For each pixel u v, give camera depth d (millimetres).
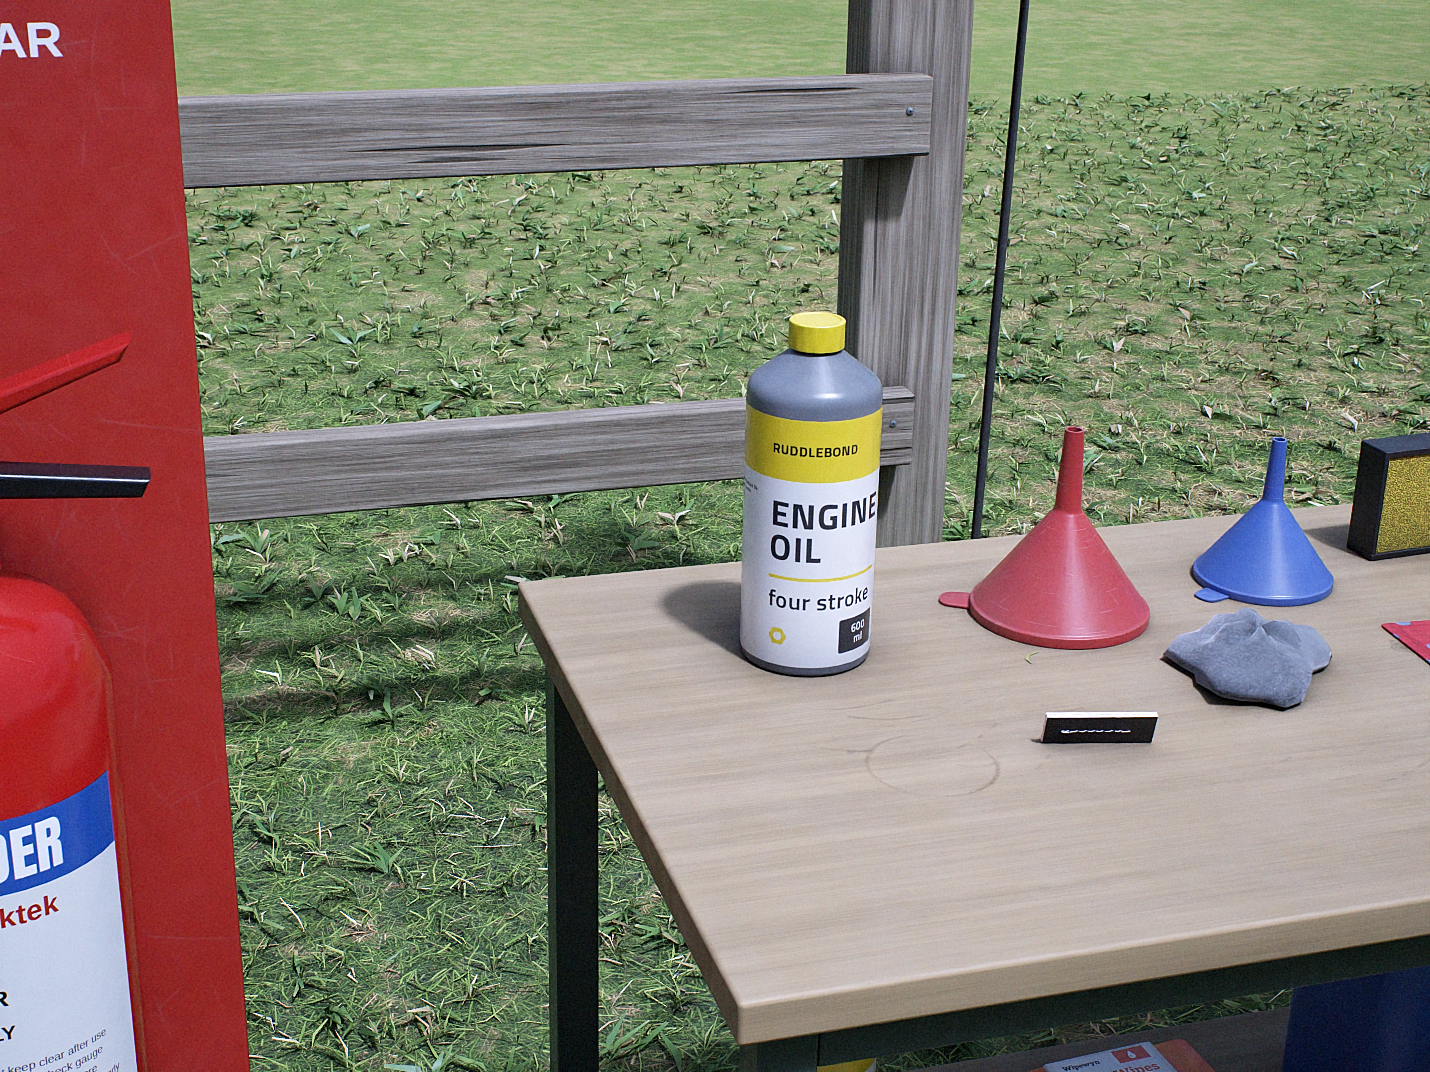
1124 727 1161
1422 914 1025
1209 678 1225
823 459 1189
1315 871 1043
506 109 2150
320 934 2058
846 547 1214
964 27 2305
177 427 1115
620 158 2204
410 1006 1947
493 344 3937
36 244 1060
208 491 2205
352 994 1963
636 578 1378
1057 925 991
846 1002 942
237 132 2081
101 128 1048
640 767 1131
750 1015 929
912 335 2422
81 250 1067
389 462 2251
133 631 1149
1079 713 1157
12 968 1015
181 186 1070
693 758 1142
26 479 993
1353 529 1446
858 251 2374
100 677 1026
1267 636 1232
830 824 1077
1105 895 1017
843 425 1184
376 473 2252
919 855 1049
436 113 2131
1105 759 1151
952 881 1026
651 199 5180
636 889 2149
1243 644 1236
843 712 1198
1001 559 1422
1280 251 4773
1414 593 1381
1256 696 1212
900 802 1100
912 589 1370
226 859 1215
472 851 2213
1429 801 1113
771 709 1200
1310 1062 1511
